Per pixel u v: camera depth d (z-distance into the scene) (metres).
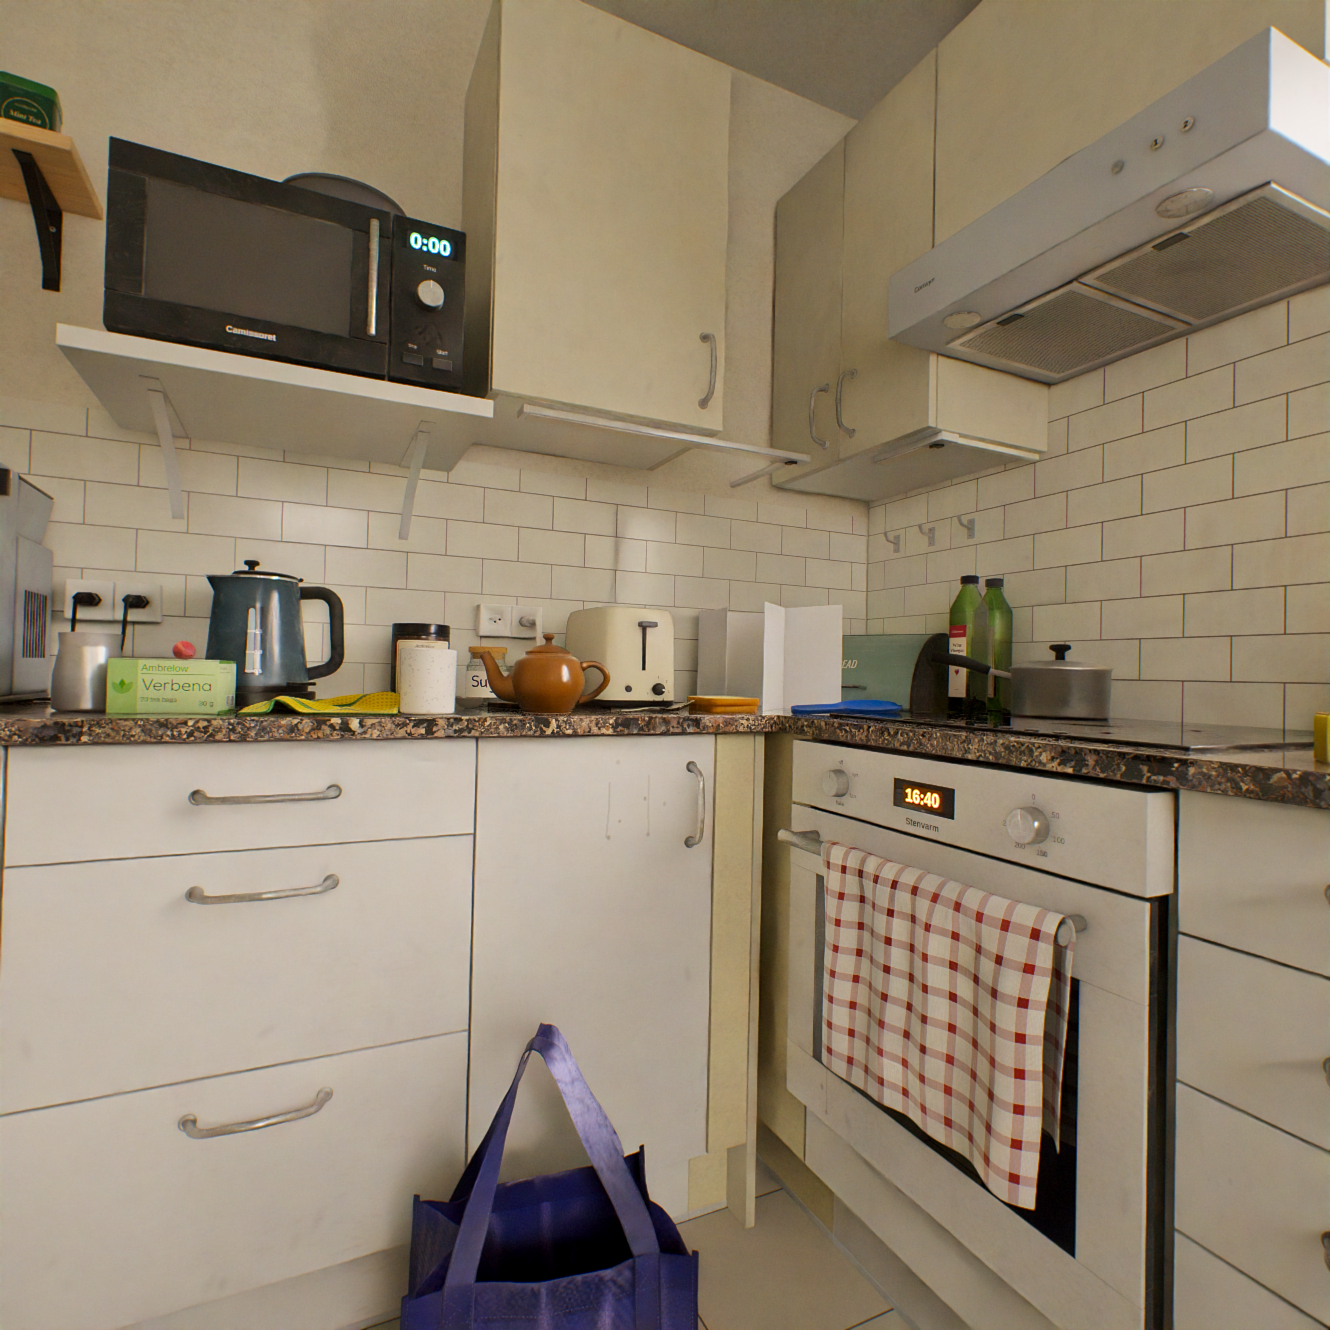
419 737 1.057
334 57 1.471
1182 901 0.747
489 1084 1.136
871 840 1.092
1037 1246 0.833
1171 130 0.915
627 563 1.730
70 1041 0.915
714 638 1.649
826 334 1.698
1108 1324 0.759
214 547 1.373
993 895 0.834
